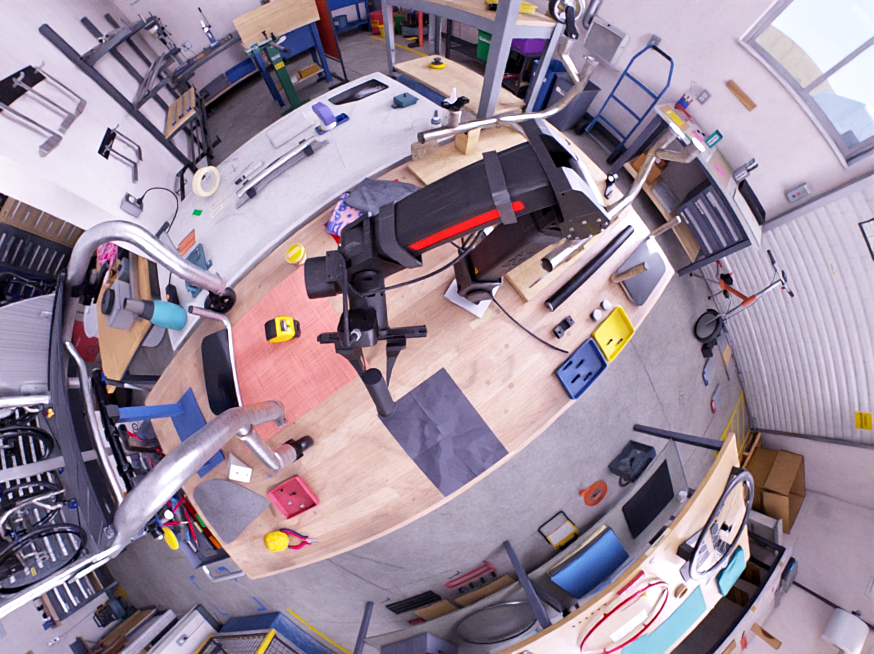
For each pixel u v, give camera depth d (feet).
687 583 1.391
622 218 2.034
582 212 0.632
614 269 2.007
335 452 1.768
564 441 4.575
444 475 1.751
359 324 1.028
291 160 2.134
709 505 1.662
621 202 1.831
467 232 0.833
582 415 4.652
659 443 4.493
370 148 2.168
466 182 0.699
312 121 2.215
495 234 1.146
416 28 6.146
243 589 3.615
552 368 1.875
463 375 1.865
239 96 6.410
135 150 1.787
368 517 1.685
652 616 1.321
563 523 4.257
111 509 1.672
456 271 1.545
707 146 2.624
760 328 3.501
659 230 1.858
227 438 0.735
